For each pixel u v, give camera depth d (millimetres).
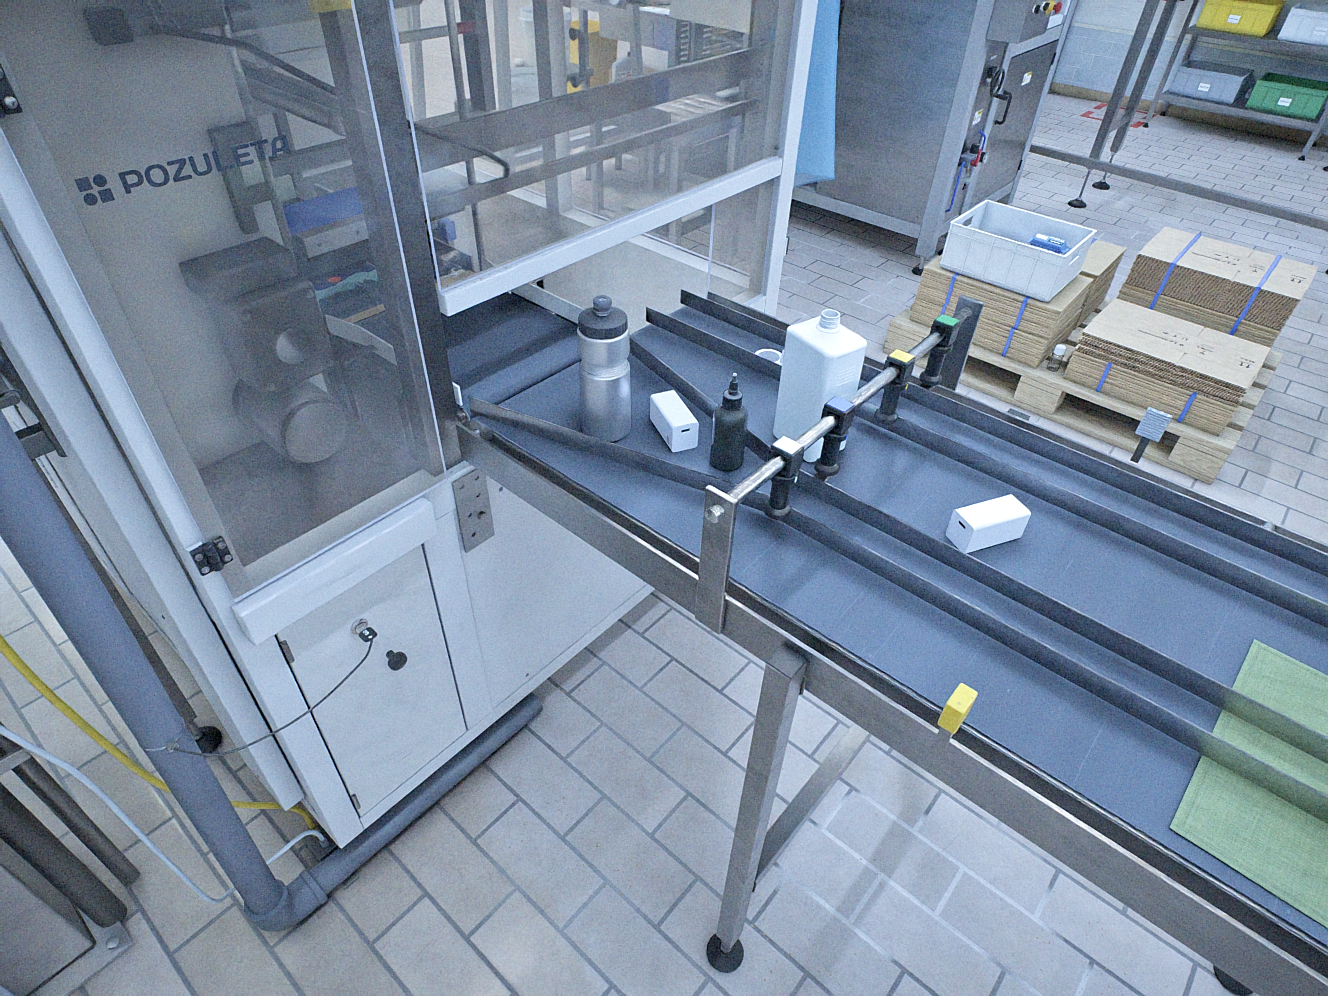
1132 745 789
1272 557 999
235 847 1247
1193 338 2610
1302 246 4054
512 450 1153
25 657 1918
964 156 3362
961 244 2772
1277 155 5191
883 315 3363
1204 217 4321
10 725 1778
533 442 1148
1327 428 2815
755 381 1286
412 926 1483
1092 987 1437
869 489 1083
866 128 3507
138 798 1657
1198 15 5463
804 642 914
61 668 1897
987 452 1154
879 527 1010
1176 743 791
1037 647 846
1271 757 780
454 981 1416
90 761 1717
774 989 1420
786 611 914
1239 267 2678
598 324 1034
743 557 978
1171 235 2873
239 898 1512
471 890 1535
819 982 1431
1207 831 720
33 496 799
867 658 864
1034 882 1577
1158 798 746
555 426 1121
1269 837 718
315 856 1562
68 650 1937
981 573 938
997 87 3319
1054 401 2762
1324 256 3965
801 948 1473
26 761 1251
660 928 1493
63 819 1352
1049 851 781
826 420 973
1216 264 2691
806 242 3918
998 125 3530
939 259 2930
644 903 1526
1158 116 5818
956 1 3032
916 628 898
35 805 1639
